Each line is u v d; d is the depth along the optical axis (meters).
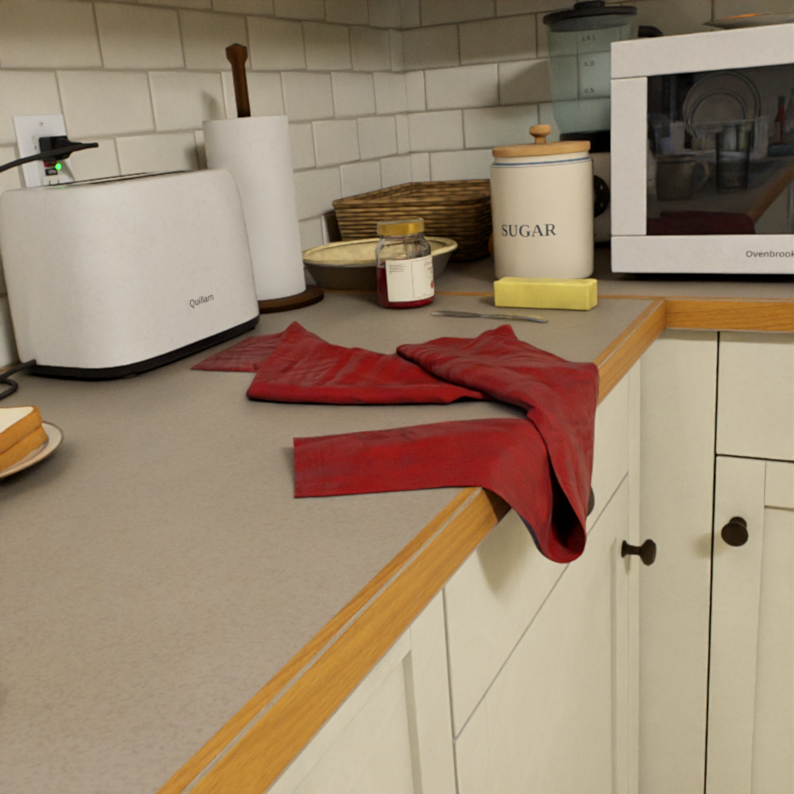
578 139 1.478
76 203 0.866
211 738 0.368
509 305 1.105
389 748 0.583
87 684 0.412
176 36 1.213
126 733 0.376
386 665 0.553
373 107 1.699
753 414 1.107
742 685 1.220
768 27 1.036
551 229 1.182
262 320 1.146
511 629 0.758
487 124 1.758
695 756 1.285
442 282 1.304
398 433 0.661
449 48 1.747
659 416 1.161
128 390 0.879
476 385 0.766
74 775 0.354
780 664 1.196
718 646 1.219
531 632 0.809
